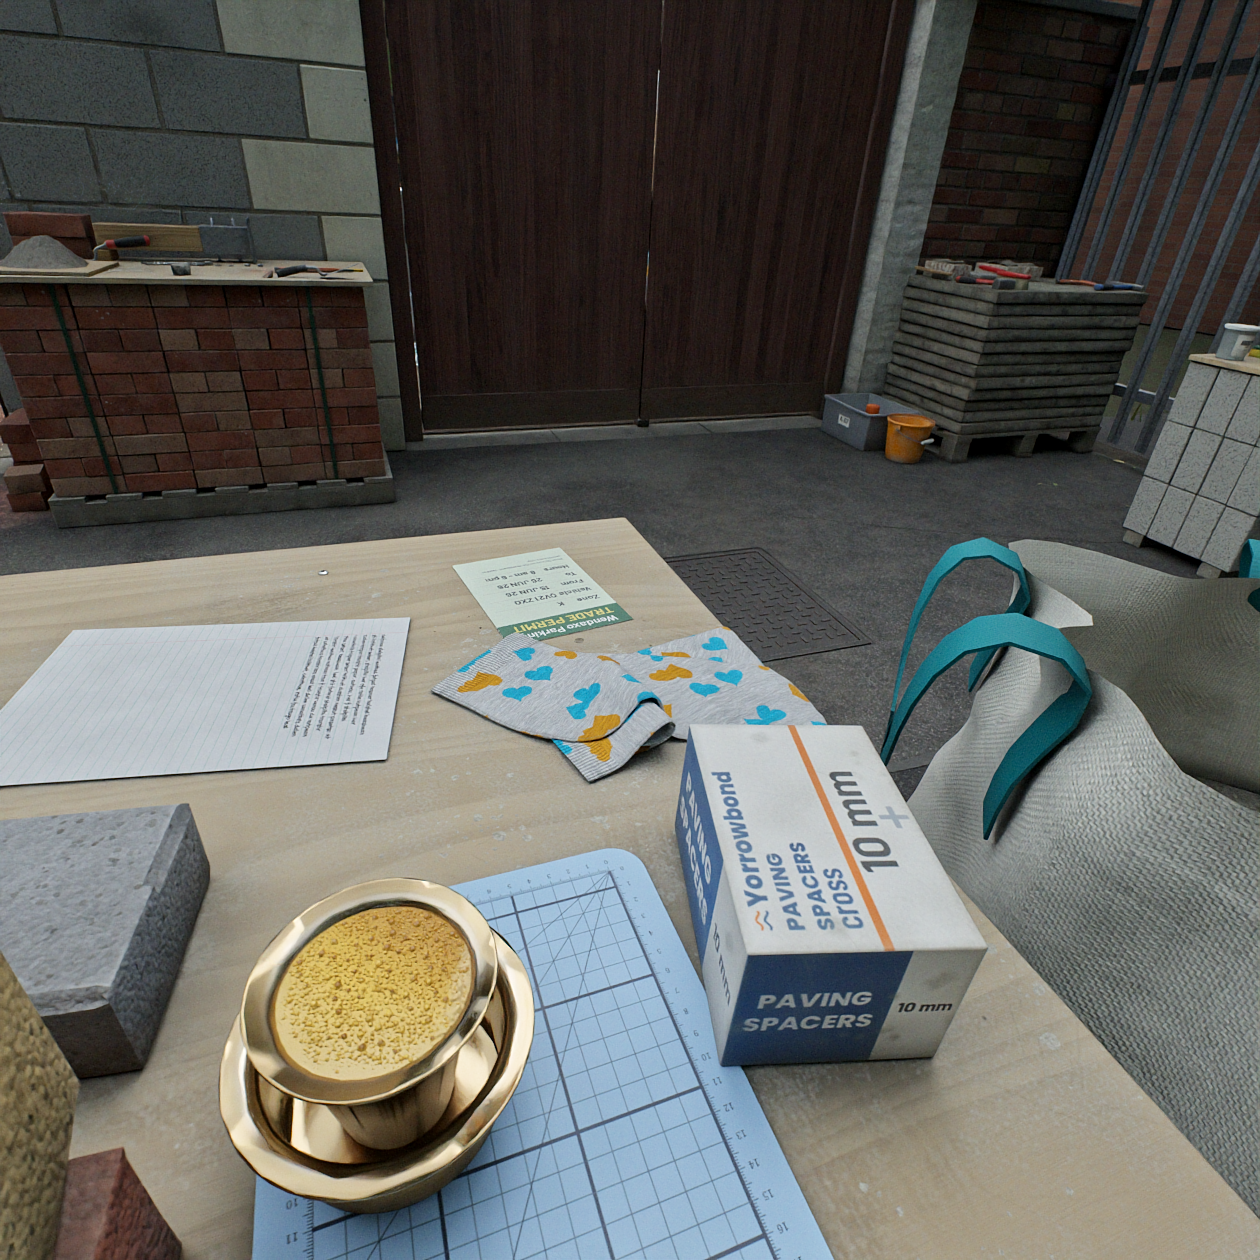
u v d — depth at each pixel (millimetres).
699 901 335
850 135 3395
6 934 276
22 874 299
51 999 258
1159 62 3300
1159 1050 469
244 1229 243
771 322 3715
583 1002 313
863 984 272
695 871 346
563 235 3188
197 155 2542
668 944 340
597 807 416
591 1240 243
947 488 3208
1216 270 3201
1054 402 3567
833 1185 263
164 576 621
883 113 3382
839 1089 291
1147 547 2748
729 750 353
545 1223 246
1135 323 3472
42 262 2132
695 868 346
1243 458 2372
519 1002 266
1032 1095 293
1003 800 559
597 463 3254
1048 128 3567
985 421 3483
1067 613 665
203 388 2372
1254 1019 417
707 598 2233
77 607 572
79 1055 270
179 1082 281
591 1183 257
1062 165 3690
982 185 3601
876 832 313
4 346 2149
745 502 2943
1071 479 3403
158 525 2480
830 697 1822
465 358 3300
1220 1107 437
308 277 2360
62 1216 191
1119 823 439
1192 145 3233
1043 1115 287
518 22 2772
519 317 3291
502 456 3277
